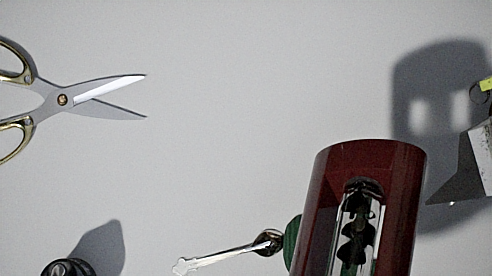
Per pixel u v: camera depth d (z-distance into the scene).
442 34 0.959
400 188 0.696
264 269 0.941
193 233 0.943
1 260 0.941
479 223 0.944
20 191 0.947
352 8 0.961
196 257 0.942
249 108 0.953
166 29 0.959
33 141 0.951
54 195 0.946
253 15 0.961
